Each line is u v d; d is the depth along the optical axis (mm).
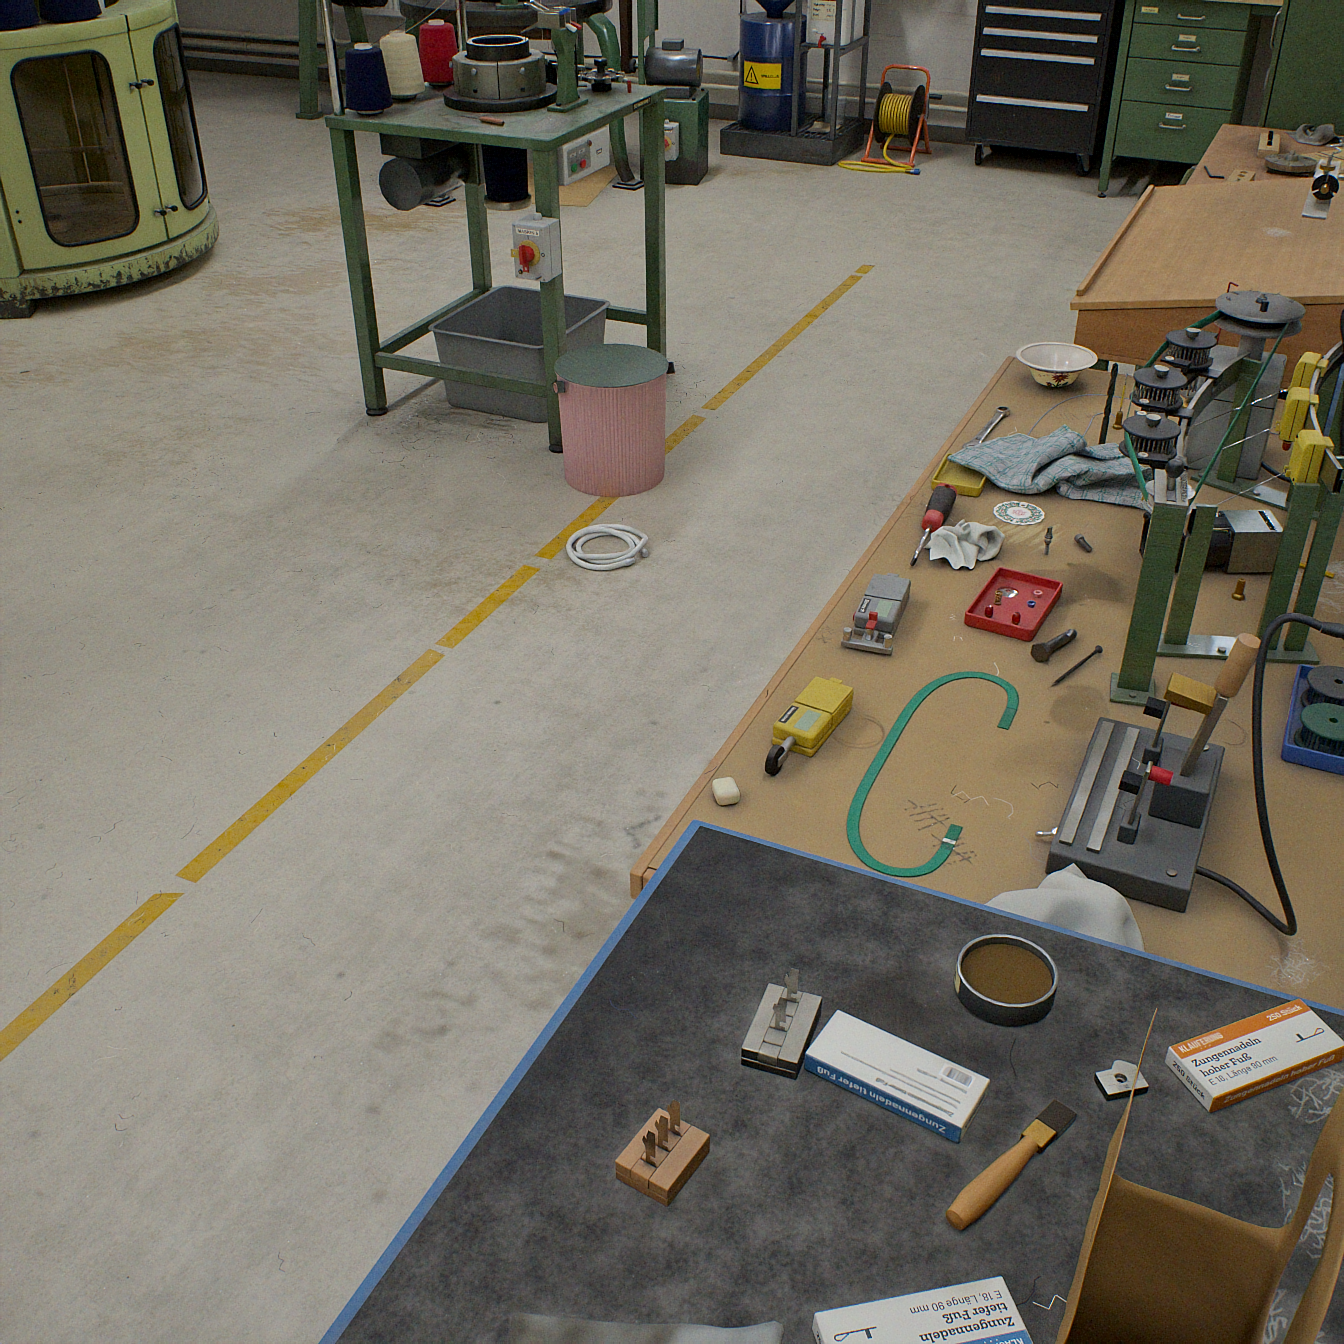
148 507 3910
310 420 4394
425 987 2408
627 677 3191
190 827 2763
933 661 1642
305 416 4420
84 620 3413
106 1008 2370
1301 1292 823
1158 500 1458
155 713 3086
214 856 2691
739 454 4163
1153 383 1731
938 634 1690
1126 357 2405
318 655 3276
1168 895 1286
